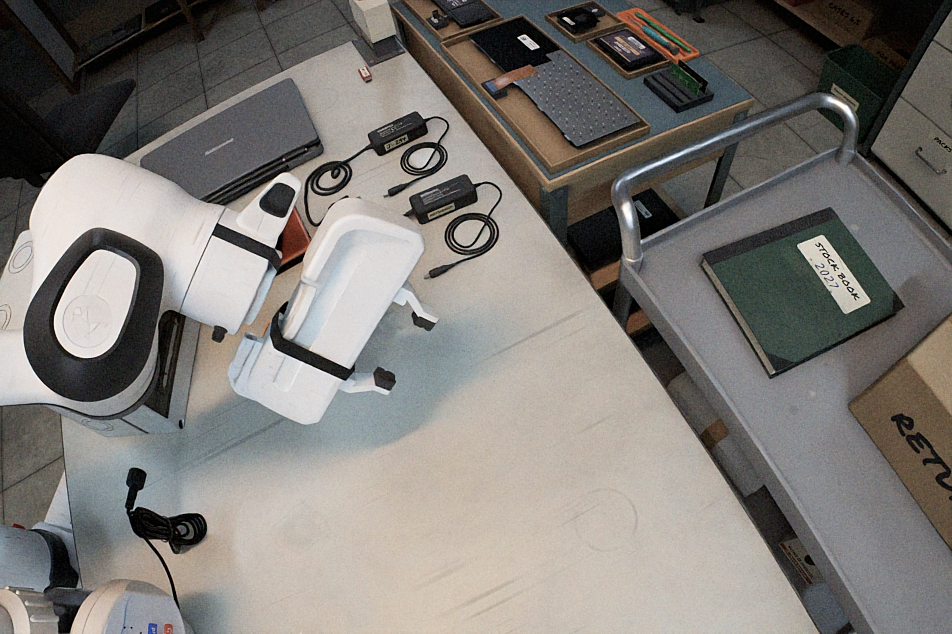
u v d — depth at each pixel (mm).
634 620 502
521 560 544
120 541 595
